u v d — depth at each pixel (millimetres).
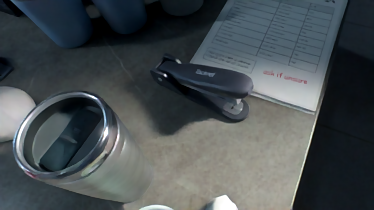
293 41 483
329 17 509
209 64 465
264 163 374
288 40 485
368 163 1258
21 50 512
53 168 224
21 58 501
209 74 371
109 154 230
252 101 427
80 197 362
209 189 359
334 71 1542
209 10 543
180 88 425
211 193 356
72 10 449
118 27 498
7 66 488
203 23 524
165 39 507
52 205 359
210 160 380
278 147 385
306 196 1196
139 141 401
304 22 506
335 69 1549
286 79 440
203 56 475
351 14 1774
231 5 541
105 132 220
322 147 1310
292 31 496
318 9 522
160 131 408
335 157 1281
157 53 490
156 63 432
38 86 465
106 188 260
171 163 381
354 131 1345
